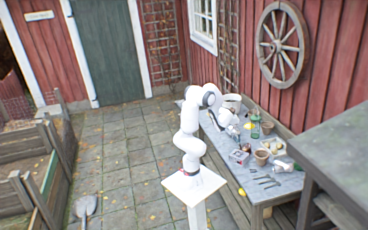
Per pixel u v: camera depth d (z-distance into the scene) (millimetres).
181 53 5205
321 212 1513
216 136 2453
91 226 2712
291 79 1945
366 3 1323
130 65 5034
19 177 2106
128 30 4741
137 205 2907
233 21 2837
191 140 1691
